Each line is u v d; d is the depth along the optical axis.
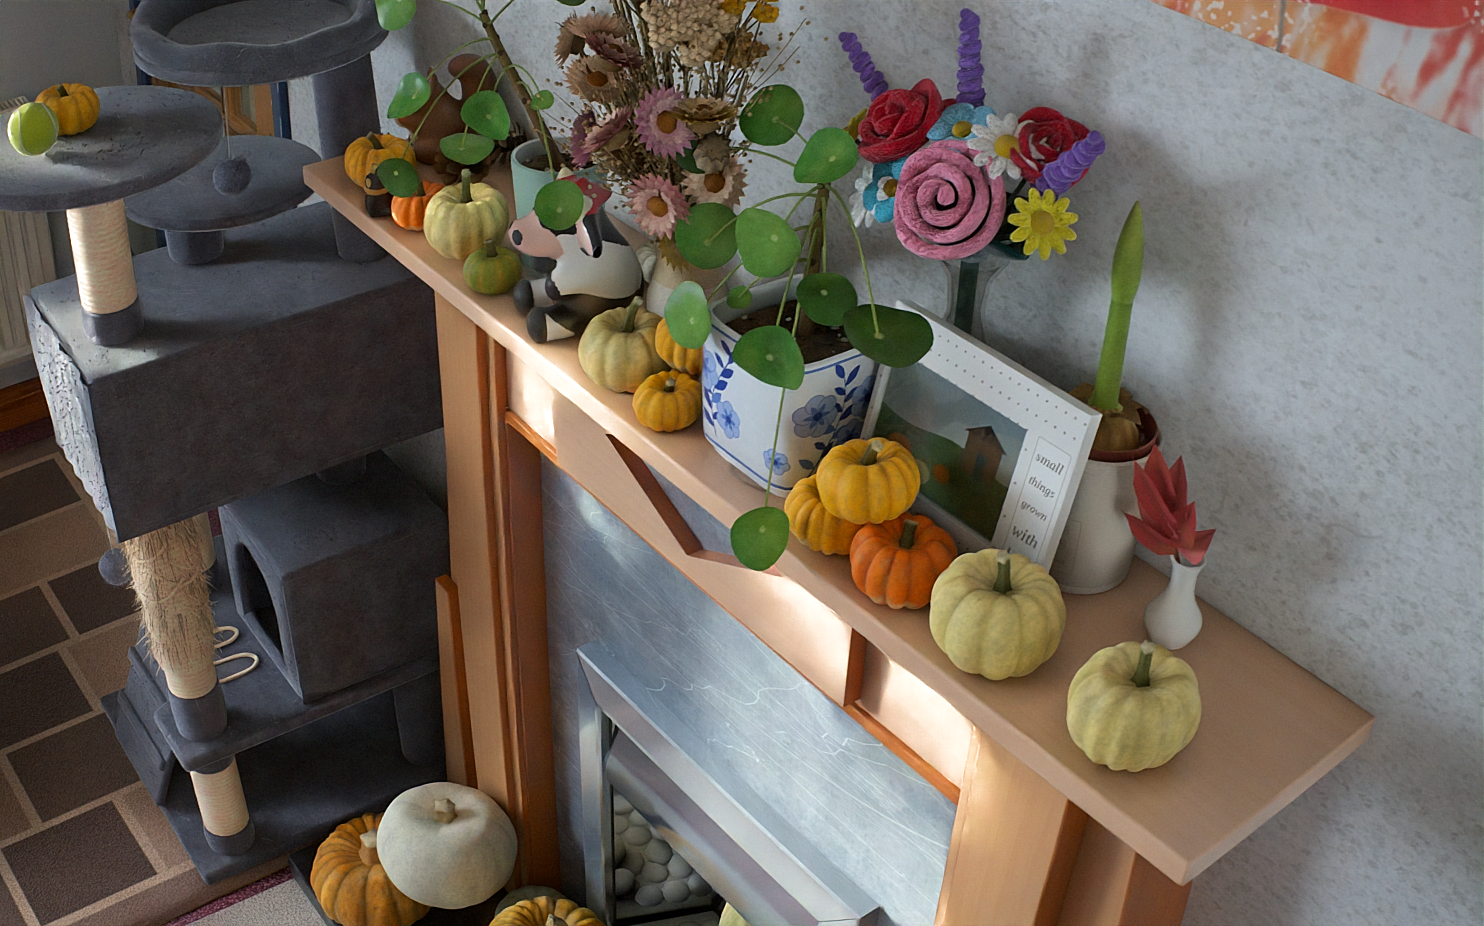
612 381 1.415
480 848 2.119
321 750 2.609
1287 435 1.099
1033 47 1.179
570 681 2.060
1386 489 1.039
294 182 2.091
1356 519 1.069
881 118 1.168
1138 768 1.031
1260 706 1.111
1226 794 1.035
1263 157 1.039
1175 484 1.089
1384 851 1.129
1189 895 1.330
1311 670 1.144
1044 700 1.113
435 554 2.353
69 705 2.689
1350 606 1.096
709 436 1.353
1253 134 1.040
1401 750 1.091
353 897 2.201
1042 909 1.283
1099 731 1.024
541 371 1.495
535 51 1.779
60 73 3.157
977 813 1.307
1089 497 1.162
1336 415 1.057
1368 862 1.146
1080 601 1.210
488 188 1.647
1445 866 1.081
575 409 1.667
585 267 1.478
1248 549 1.163
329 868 2.232
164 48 1.787
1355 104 0.963
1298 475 1.102
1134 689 1.038
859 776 1.565
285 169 2.122
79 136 1.801
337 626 2.292
